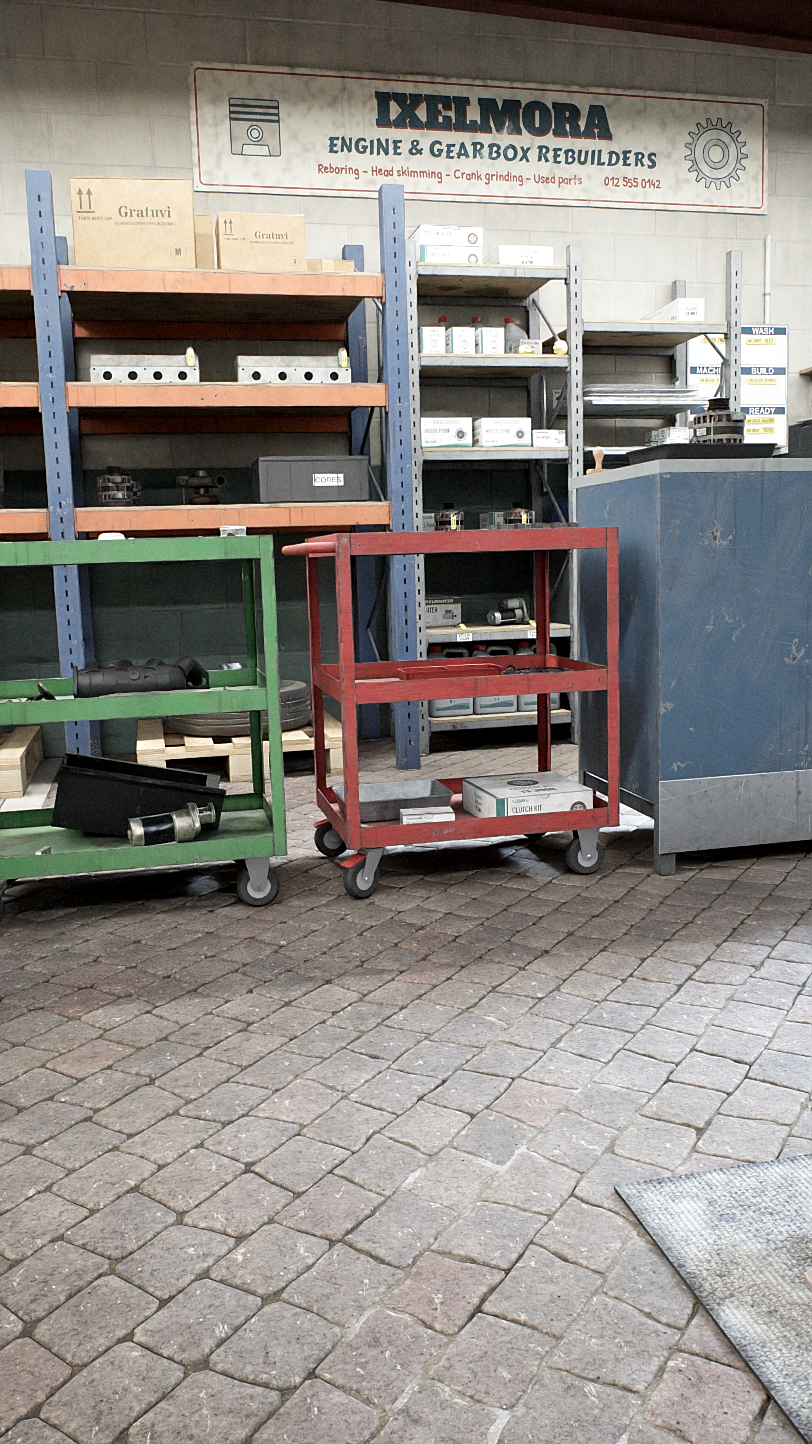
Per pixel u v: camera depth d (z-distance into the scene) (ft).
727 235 16.615
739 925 7.727
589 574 9.888
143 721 15.373
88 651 15.078
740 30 15.881
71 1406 3.442
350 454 15.649
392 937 7.669
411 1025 6.210
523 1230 4.284
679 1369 3.522
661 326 14.733
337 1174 4.729
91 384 12.341
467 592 16.446
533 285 15.171
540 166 15.822
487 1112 5.207
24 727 15.148
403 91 15.272
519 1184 4.598
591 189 16.027
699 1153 4.812
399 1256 4.147
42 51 14.260
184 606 15.569
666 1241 4.150
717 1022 6.118
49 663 15.276
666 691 8.677
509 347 15.645
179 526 12.749
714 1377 3.481
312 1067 5.741
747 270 16.757
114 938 7.824
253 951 7.477
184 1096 5.460
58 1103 5.421
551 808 8.909
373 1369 3.566
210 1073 5.695
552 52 15.695
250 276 12.564
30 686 9.258
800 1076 5.460
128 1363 3.624
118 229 12.314
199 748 13.179
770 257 16.810
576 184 15.969
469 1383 3.492
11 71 14.212
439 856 9.720
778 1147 4.821
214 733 13.668
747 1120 5.070
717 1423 3.294
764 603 8.765
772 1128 4.976
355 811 8.337
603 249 16.227
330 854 9.782
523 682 8.508
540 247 14.483
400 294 12.929
